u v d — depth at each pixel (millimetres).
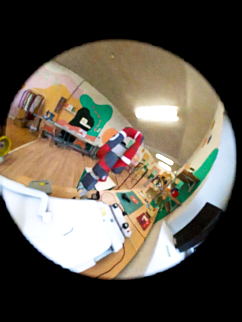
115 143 485
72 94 1367
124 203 554
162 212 549
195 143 948
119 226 287
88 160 2485
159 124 1804
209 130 352
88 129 2481
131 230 293
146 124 2385
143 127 2792
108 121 2724
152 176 7966
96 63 532
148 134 3093
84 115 2077
